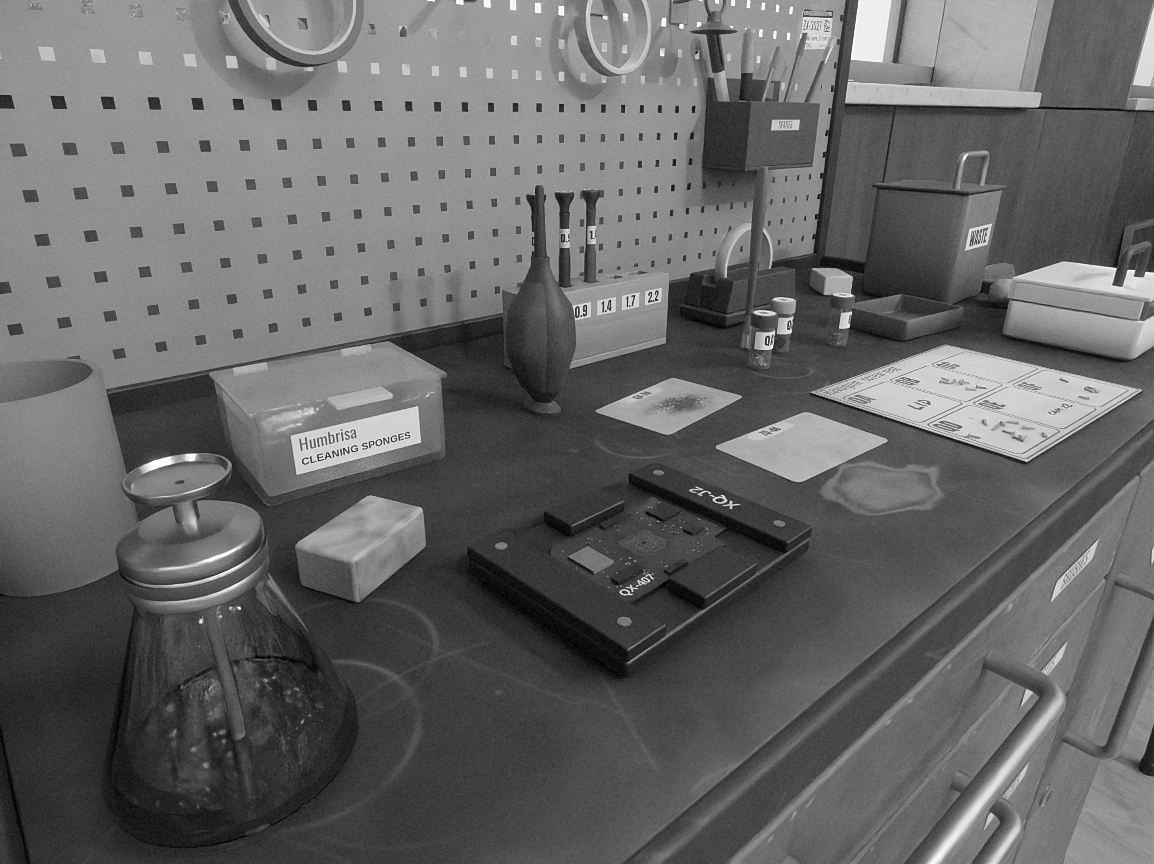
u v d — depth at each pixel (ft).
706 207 2.743
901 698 1.058
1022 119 4.705
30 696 0.860
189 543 0.637
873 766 1.040
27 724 0.821
